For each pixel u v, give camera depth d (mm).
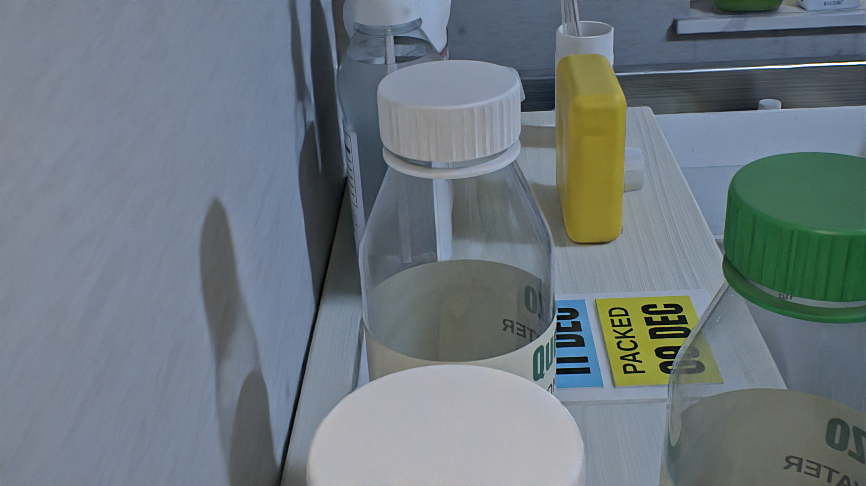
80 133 209
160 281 258
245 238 356
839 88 1483
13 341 175
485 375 159
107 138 224
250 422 353
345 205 599
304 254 479
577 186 521
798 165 222
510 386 156
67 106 203
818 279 201
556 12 1485
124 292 231
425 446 145
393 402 154
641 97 1493
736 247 213
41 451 184
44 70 192
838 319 203
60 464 192
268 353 387
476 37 1504
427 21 504
